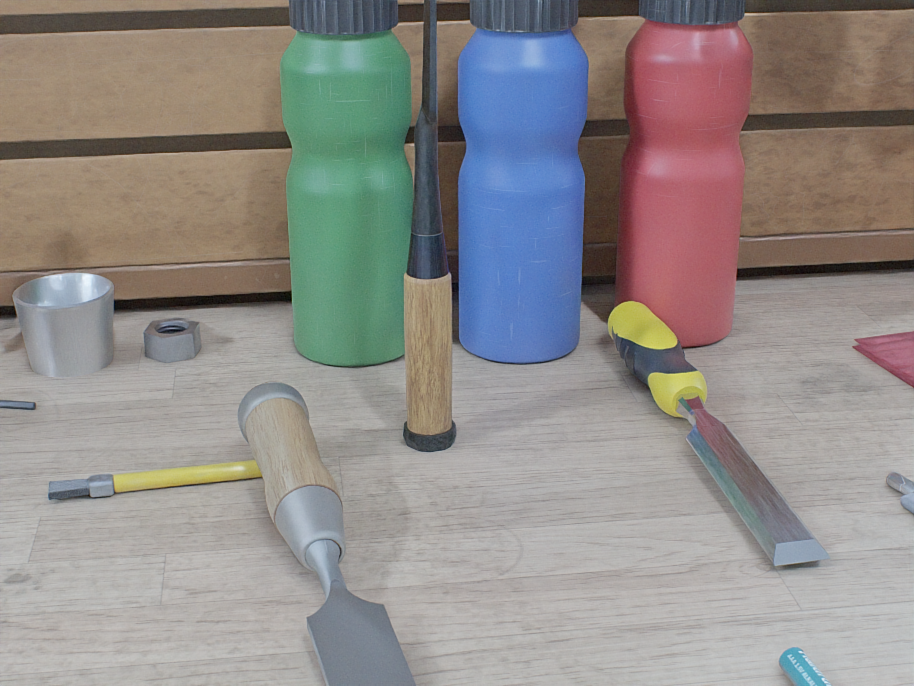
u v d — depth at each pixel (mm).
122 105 840
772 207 924
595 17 860
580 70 765
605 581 604
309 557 594
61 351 797
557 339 818
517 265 793
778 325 875
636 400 774
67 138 843
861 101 903
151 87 838
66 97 834
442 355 699
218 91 845
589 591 597
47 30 831
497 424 747
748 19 871
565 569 613
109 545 633
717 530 644
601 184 901
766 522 629
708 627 572
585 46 864
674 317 831
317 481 621
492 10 749
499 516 657
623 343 794
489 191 781
